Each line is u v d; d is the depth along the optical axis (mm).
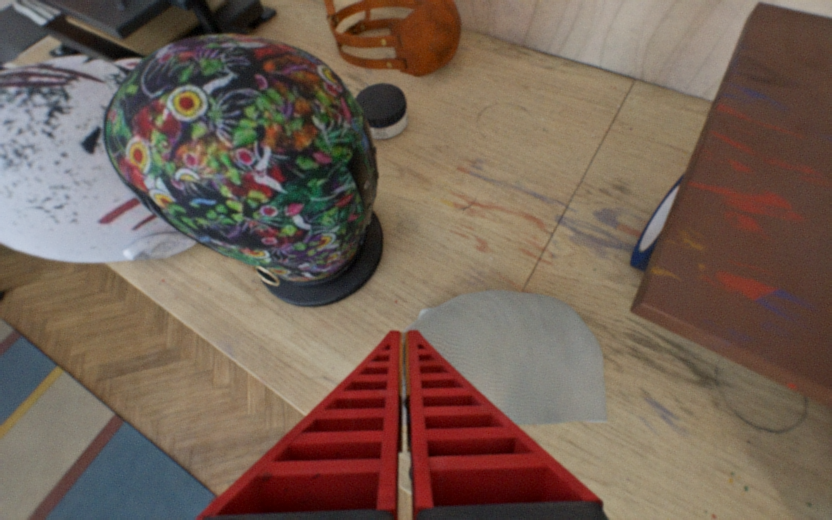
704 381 370
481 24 637
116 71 357
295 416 1195
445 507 59
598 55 573
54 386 1293
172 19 648
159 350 1331
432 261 453
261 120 230
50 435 1219
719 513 322
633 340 393
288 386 398
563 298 419
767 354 178
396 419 83
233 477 1129
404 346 129
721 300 191
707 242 206
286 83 240
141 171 241
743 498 325
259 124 230
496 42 632
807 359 176
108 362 1326
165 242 417
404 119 541
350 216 306
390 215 488
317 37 677
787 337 181
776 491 326
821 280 192
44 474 1167
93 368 1319
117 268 483
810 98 248
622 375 378
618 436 354
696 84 532
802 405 354
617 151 507
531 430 362
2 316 1443
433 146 537
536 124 541
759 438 344
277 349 418
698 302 192
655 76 553
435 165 521
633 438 352
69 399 1269
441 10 526
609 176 490
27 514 1120
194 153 230
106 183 329
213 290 458
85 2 560
